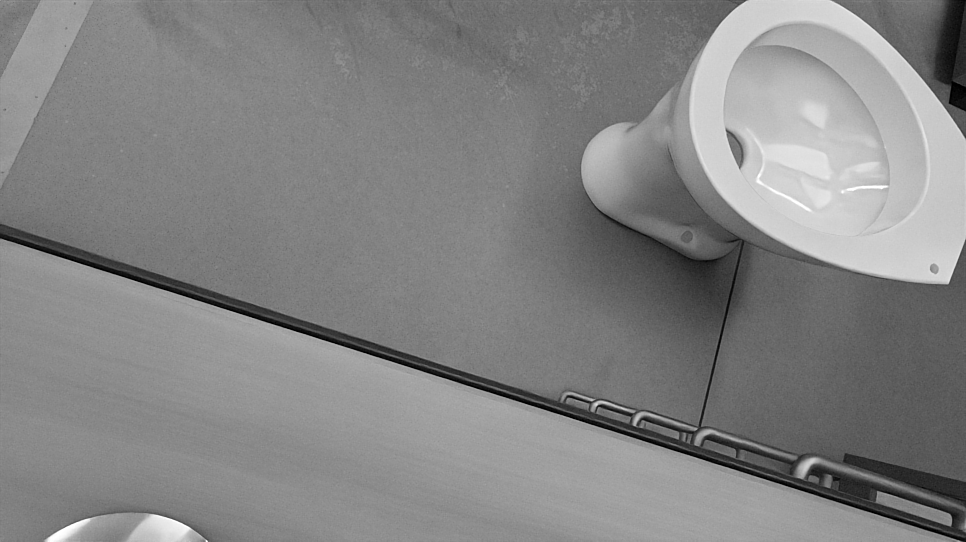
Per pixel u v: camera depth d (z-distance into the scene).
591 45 1.119
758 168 0.881
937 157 0.760
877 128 0.828
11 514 0.077
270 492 0.084
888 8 1.287
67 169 0.900
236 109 0.964
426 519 0.088
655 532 0.095
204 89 0.958
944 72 1.298
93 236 0.896
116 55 0.935
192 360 0.083
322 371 0.087
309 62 1.000
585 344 1.043
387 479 0.087
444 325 0.993
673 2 1.170
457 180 1.030
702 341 1.092
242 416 0.084
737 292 1.120
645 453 0.096
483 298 1.014
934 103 0.770
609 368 1.047
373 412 0.088
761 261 1.140
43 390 0.079
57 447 0.079
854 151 0.849
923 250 0.737
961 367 1.210
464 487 0.089
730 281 1.120
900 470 0.855
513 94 1.072
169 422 0.082
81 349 0.081
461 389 0.091
